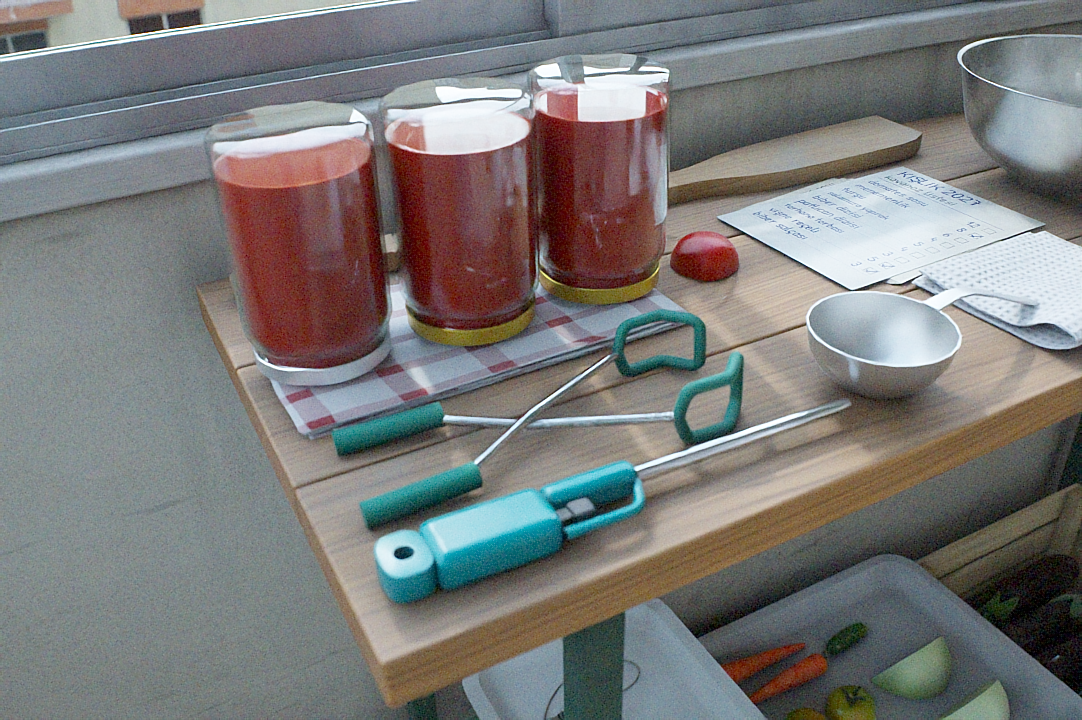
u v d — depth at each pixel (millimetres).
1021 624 1302
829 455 512
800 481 495
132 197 673
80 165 637
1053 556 1417
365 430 519
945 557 1337
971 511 1453
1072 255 673
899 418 539
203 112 688
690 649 1015
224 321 653
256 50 720
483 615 423
